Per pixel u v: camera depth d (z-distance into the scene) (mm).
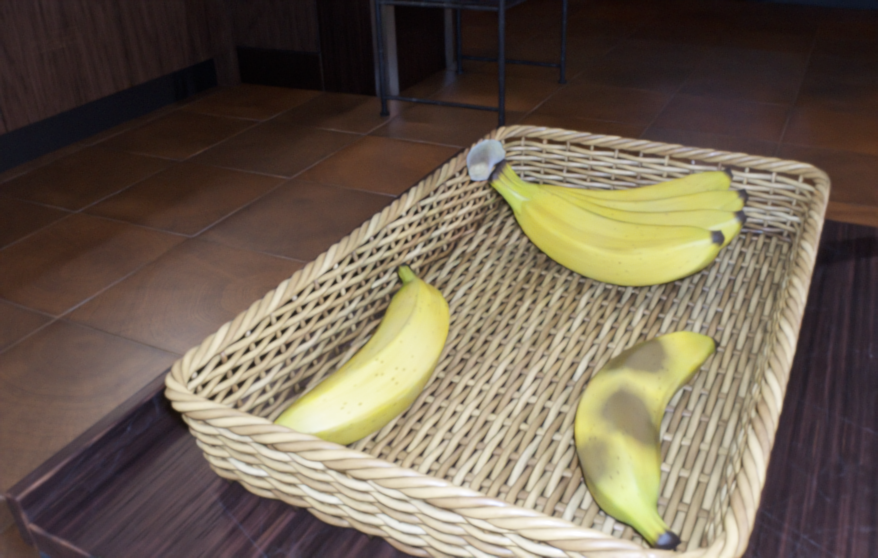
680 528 393
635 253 561
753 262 628
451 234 708
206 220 1589
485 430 464
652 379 441
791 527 398
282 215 1598
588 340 540
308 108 2236
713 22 3110
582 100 2221
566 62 2599
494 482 424
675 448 444
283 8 2311
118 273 1403
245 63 2462
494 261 649
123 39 2055
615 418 400
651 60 2597
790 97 2205
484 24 3170
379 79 2281
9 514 892
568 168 742
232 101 2327
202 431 402
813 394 492
